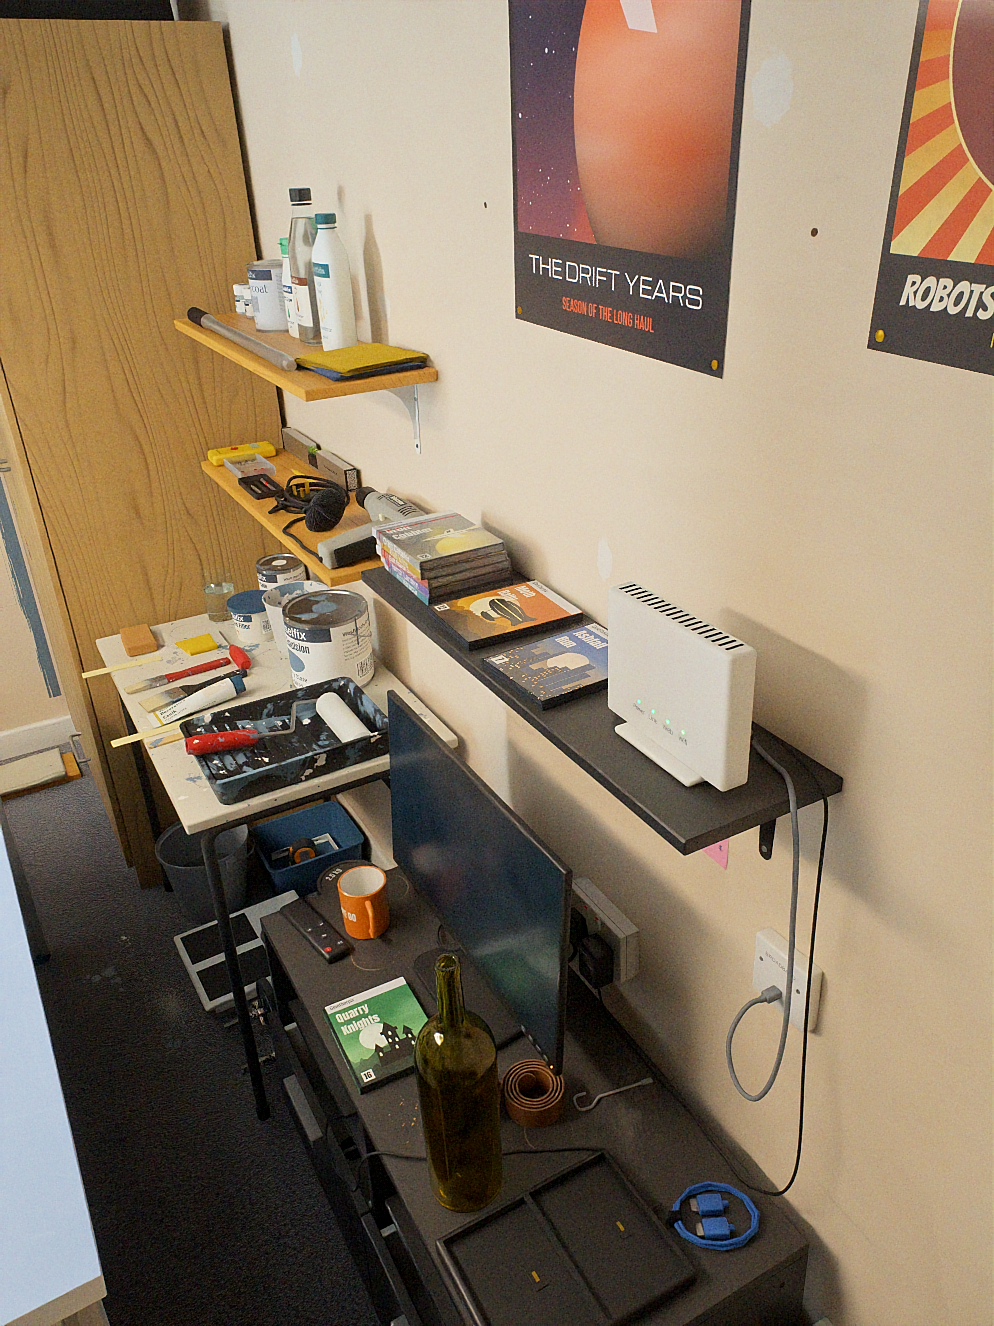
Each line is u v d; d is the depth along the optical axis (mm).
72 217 2048
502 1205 1303
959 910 960
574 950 1630
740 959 1305
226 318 2161
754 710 1147
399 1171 1376
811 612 1027
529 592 1456
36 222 2023
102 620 2375
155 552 2374
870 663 975
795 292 940
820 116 869
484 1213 1296
